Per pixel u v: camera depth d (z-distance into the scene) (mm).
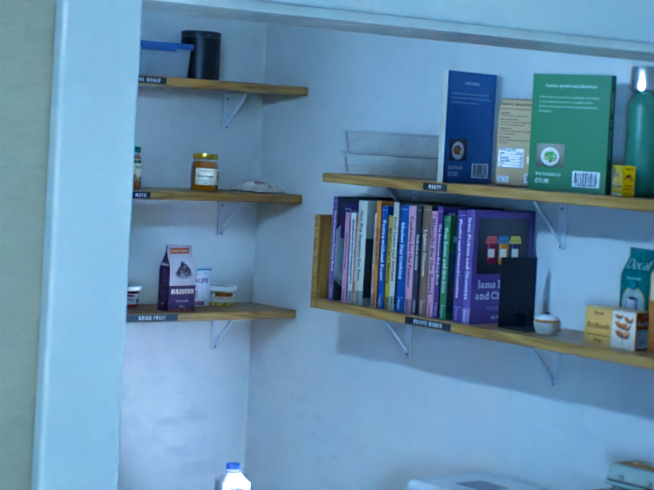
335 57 4606
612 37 1694
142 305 4601
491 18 1595
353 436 4501
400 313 4049
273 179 4800
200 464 4778
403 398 4355
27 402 1343
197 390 4761
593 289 3874
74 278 1344
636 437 3766
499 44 1748
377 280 4140
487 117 4070
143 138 4619
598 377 3855
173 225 4689
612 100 3707
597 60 3886
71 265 1342
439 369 4256
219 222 4772
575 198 3626
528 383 4021
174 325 4706
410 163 4361
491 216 3922
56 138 1332
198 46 4585
